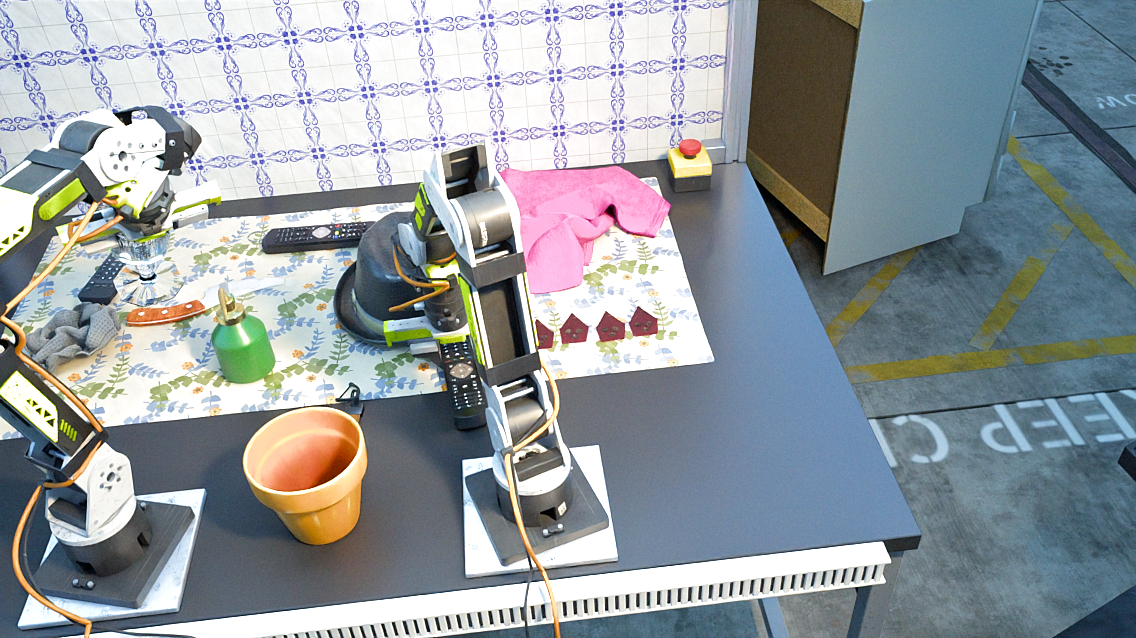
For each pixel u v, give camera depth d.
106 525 1.125
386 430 1.352
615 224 1.709
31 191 0.953
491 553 1.171
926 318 2.873
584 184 1.809
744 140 1.823
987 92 2.853
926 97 2.767
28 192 0.952
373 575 1.168
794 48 2.863
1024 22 2.744
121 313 1.576
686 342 1.464
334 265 1.650
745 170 1.830
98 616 1.130
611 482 1.262
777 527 1.195
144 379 1.455
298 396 1.411
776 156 3.134
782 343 1.453
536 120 1.795
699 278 1.583
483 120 1.784
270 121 1.740
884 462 1.267
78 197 0.983
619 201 1.748
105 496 1.113
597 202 1.704
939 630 2.089
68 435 1.045
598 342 1.472
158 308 1.559
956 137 2.914
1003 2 2.669
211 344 1.511
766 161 3.202
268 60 1.668
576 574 1.157
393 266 1.466
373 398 1.401
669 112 1.813
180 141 1.086
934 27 2.625
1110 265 3.025
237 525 1.236
